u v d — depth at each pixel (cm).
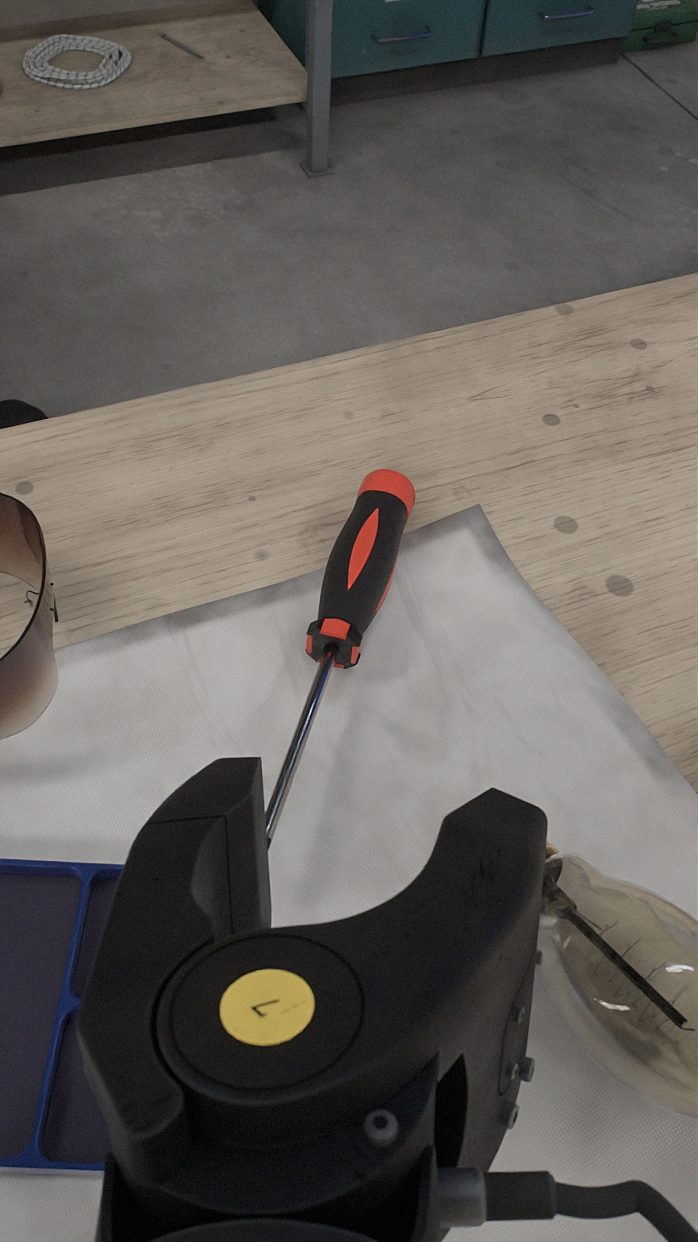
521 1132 33.6
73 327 197.4
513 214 229.7
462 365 57.2
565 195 235.7
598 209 232.8
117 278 207.5
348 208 227.5
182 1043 18.8
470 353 57.9
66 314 199.7
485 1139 23.9
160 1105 17.7
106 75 221.6
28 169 230.0
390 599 46.7
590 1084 34.6
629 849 39.8
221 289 207.2
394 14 239.0
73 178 228.8
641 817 40.7
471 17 247.0
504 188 236.1
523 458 53.0
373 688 43.7
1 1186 31.8
